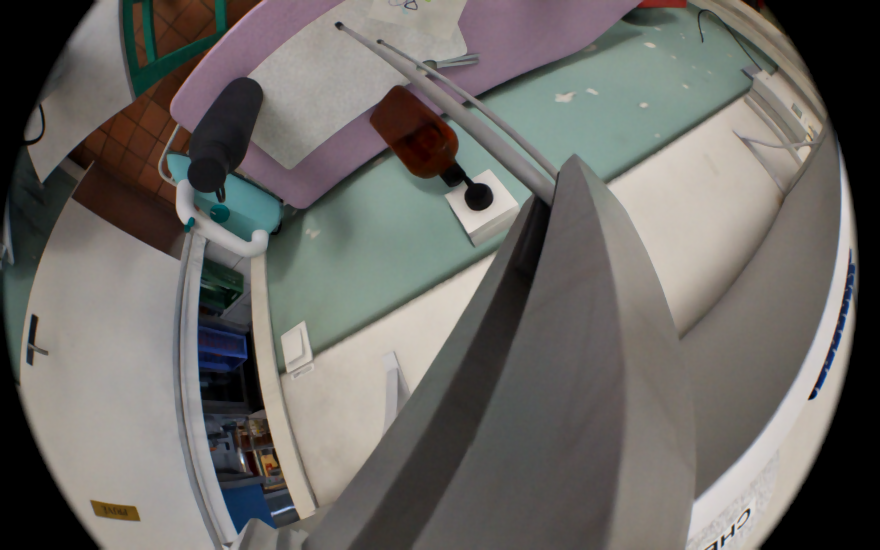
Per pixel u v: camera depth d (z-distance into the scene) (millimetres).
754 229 192
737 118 224
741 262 200
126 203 691
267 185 442
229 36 193
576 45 385
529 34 354
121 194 657
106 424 282
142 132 601
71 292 302
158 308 777
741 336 94
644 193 304
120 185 650
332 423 378
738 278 191
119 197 643
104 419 284
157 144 708
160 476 388
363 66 335
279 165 422
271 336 491
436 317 374
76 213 351
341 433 366
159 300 798
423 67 193
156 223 891
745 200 208
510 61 403
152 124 617
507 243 52
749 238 196
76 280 339
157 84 496
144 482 301
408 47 331
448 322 365
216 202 357
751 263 174
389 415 296
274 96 311
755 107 178
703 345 150
